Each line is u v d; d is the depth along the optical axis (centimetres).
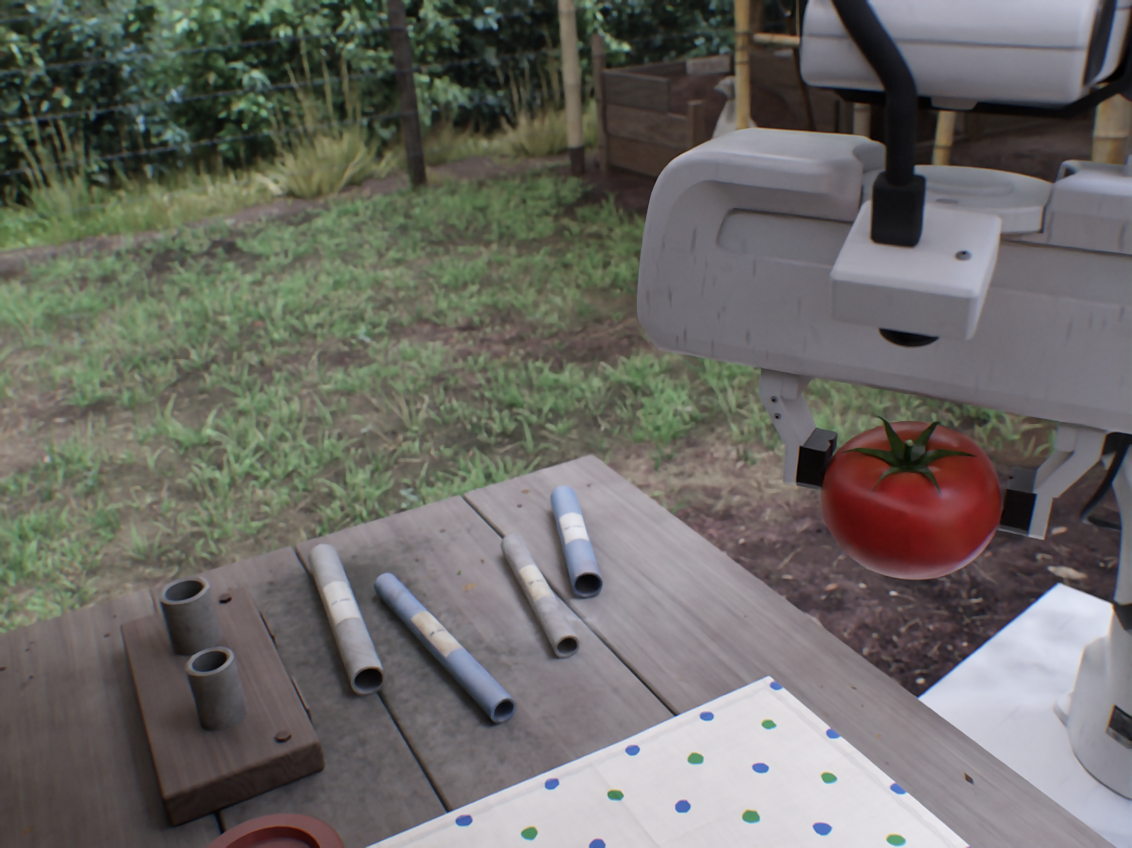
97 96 638.8
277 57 705.5
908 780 65.4
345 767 70.1
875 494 34.5
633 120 592.4
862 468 35.5
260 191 658.4
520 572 87.1
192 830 65.8
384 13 692.1
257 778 67.6
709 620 82.1
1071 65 22.8
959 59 23.6
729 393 320.8
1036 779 90.4
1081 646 106.1
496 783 67.8
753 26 691.7
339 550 95.7
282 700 72.8
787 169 32.3
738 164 33.0
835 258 33.9
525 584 85.7
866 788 64.8
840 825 62.3
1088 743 91.1
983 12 23.2
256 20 687.8
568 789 66.6
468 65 754.9
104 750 73.2
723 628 81.0
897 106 24.3
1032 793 63.6
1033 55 23.0
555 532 95.9
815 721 70.6
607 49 799.2
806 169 32.0
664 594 85.7
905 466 35.5
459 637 82.4
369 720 74.2
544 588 84.2
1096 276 30.6
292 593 89.4
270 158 723.3
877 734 69.3
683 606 84.0
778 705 72.3
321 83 711.7
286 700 72.7
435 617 84.9
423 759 70.3
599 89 615.0
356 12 673.6
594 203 559.6
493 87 779.2
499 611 85.2
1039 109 28.2
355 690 76.2
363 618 85.7
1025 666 104.0
